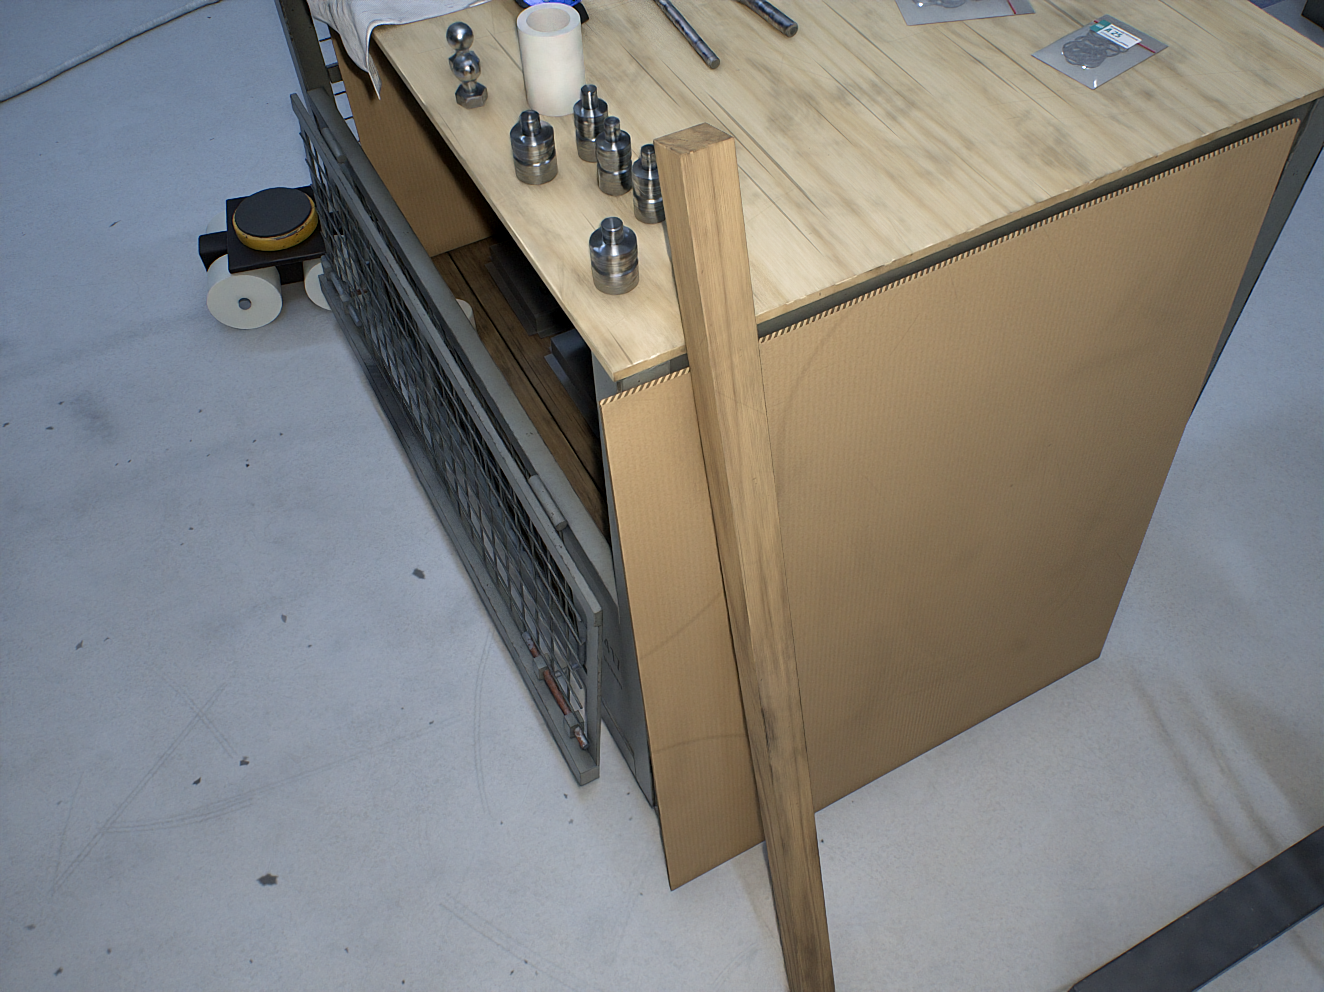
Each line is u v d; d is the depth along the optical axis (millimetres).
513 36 1253
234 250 2297
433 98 1187
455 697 1874
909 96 1172
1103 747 1800
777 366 1038
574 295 1007
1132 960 1551
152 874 1710
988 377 1211
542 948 1634
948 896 1667
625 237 982
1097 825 1725
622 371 955
